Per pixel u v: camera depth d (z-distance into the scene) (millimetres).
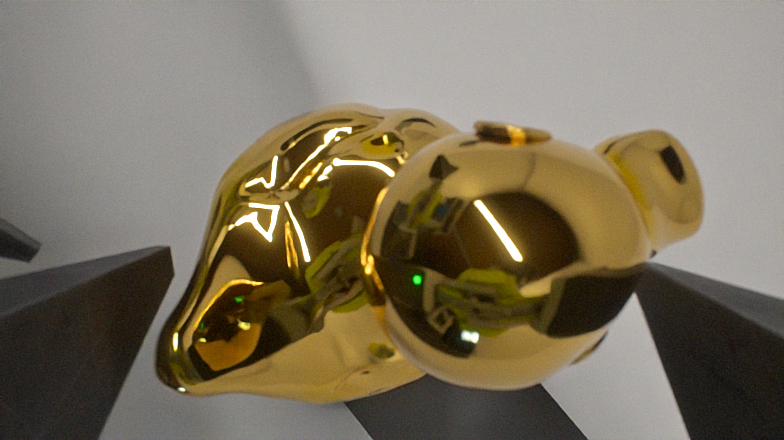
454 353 69
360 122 107
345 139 105
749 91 209
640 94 208
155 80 210
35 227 197
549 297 65
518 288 65
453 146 73
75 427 73
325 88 209
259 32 215
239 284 96
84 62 212
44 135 205
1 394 59
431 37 214
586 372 185
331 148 104
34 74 211
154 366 88
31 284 73
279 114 207
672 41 213
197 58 212
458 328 67
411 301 69
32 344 64
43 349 66
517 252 64
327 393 108
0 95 209
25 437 63
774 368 61
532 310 65
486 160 70
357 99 208
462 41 213
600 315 68
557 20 216
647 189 75
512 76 210
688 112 207
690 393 79
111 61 212
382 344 106
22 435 63
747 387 66
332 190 100
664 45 213
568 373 185
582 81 210
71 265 84
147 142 204
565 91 209
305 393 105
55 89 209
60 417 70
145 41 214
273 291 98
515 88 209
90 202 199
